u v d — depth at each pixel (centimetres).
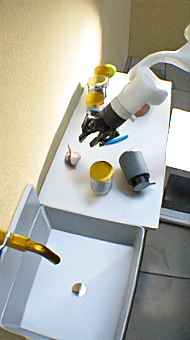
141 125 102.0
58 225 93.5
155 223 77.9
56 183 86.7
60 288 84.1
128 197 83.4
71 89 97.9
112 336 73.7
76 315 78.3
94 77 105.4
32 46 57.5
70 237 95.7
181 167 111.3
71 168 90.2
